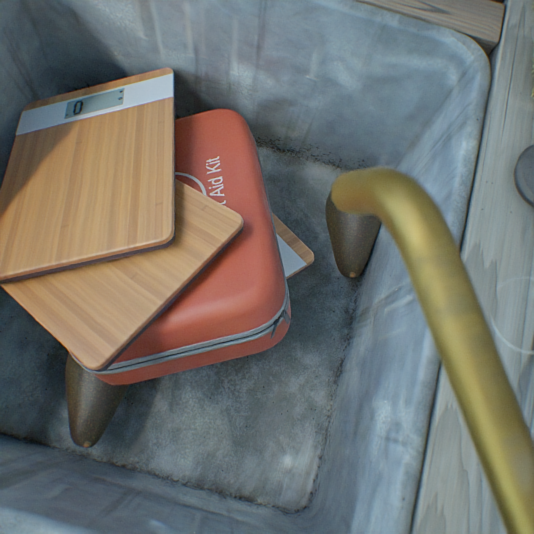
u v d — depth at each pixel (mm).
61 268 414
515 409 172
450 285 175
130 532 315
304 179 635
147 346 409
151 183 439
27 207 453
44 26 523
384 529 321
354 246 565
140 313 384
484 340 173
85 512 331
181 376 565
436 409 334
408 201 182
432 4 412
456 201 372
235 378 569
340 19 414
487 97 399
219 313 396
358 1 408
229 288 402
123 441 543
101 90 538
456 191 375
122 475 487
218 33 468
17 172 486
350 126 550
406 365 366
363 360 489
